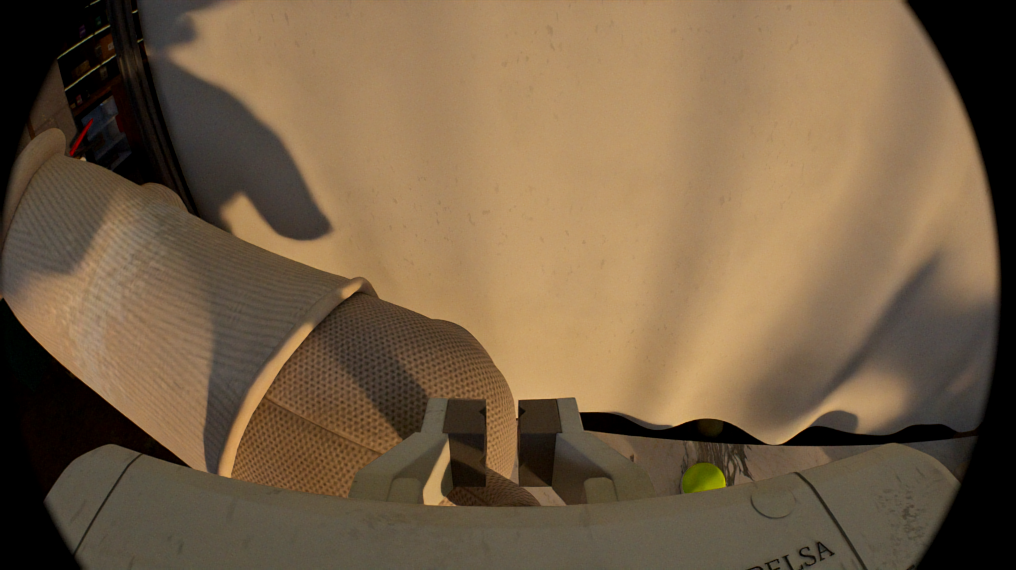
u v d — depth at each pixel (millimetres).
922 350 358
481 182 338
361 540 60
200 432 134
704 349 427
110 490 56
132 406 140
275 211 424
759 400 487
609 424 1411
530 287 410
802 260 346
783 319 401
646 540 60
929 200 233
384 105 316
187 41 286
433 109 306
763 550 53
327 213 420
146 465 67
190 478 67
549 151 316
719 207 316
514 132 306
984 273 254
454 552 59
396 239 411
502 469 177
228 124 351
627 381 511
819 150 265
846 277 330
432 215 378
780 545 53
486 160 324
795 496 62
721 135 278
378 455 142
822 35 199
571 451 97
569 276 402
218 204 425
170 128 364
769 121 254
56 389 1430
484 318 445
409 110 313
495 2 240
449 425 104
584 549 59
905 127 217
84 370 138
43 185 118
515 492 119
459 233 380
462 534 63
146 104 313
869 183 269
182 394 134
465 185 343
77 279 129
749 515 61
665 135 298
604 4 234
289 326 145
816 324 380
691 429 850
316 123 345
